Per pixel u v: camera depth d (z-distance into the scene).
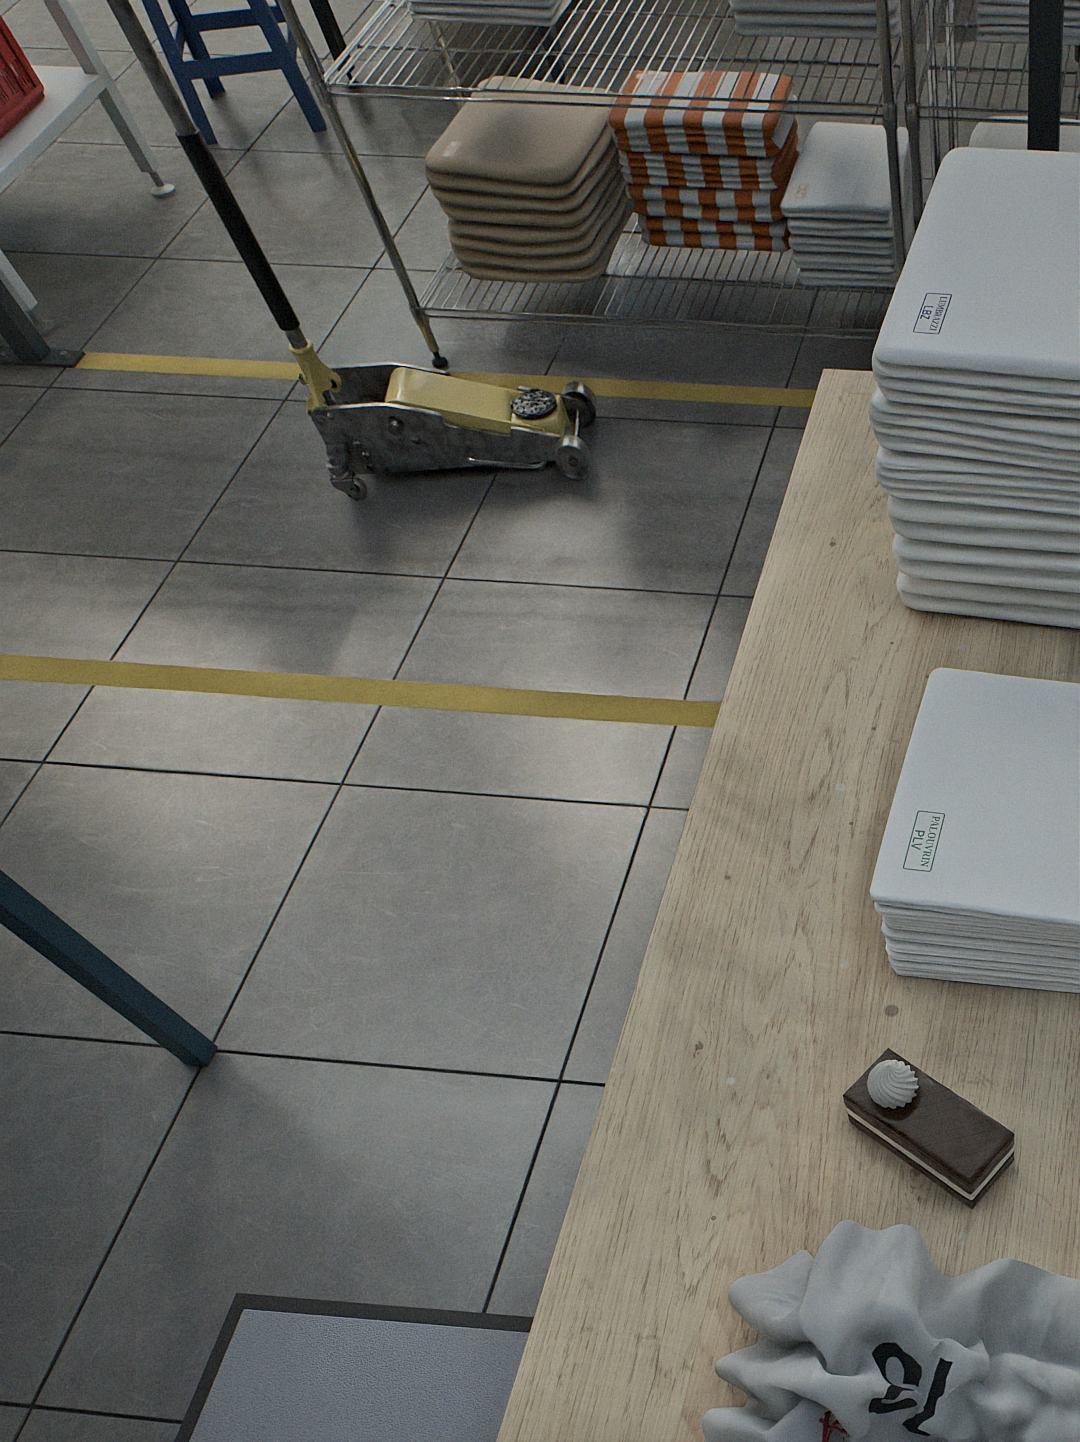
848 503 1.110
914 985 0.847
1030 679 0.865
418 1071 1.715
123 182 2.969
